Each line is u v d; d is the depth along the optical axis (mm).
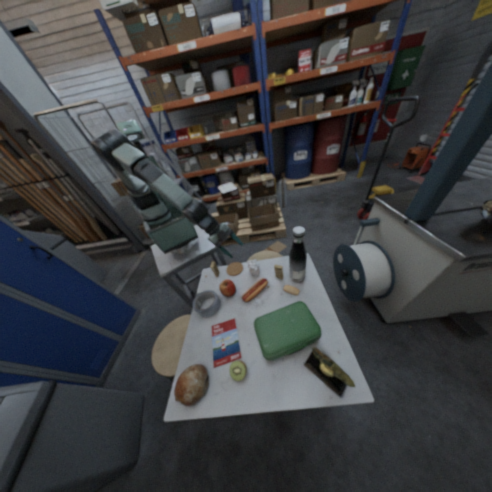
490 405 835
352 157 3763
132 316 1502
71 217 2133
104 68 2593
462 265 671
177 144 2610
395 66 2725
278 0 1828
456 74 2389
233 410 436
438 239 687
